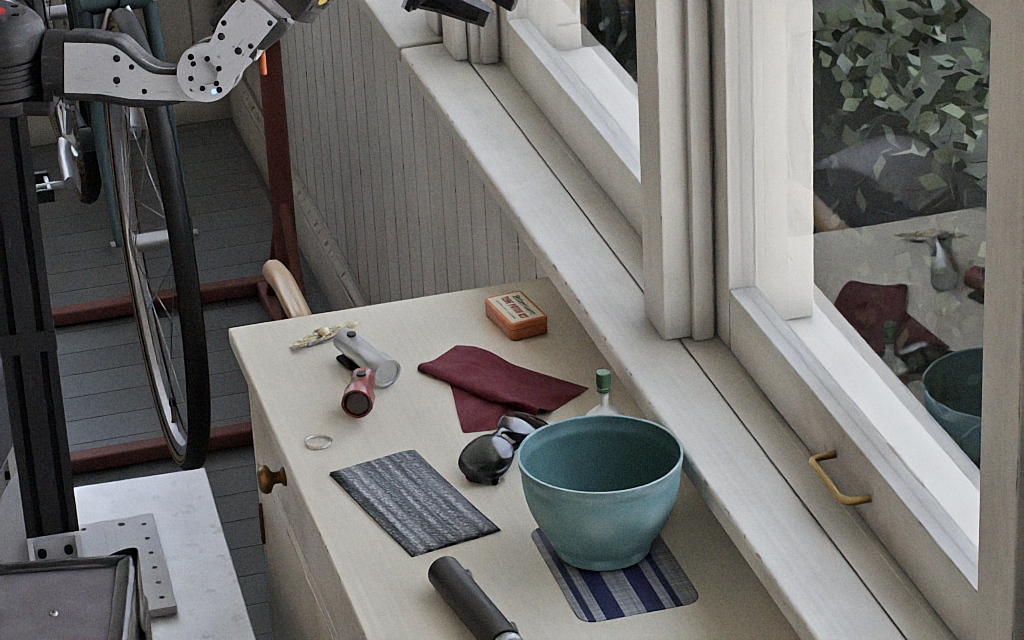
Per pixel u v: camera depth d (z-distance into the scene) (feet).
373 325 11.237
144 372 16.374
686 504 9.903
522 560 9.626
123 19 13.742
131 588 7.530
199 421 13.498
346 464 10.264
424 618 9.335
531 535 9.755
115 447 15.393
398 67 14.333
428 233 14.262
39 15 10.192
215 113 19.655
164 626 11.013
